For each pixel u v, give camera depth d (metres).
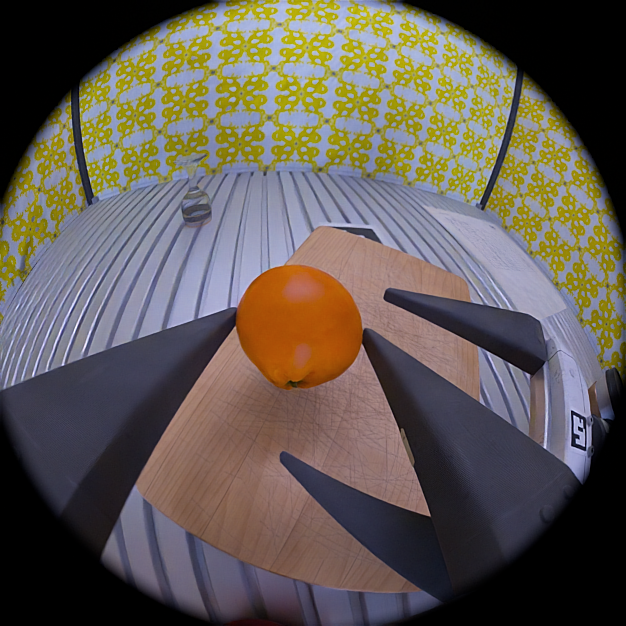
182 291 0.217
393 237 0.341
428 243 0.343
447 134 0.436
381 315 0.192
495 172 0.501
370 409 0.138
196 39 0.176
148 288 0.216
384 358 0.080
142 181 0.437
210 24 0.149
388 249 0.264
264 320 0.083
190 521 0.078
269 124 0.412
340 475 0.109
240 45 0.225
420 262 0.256
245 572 0.076
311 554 0.074
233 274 0.253
